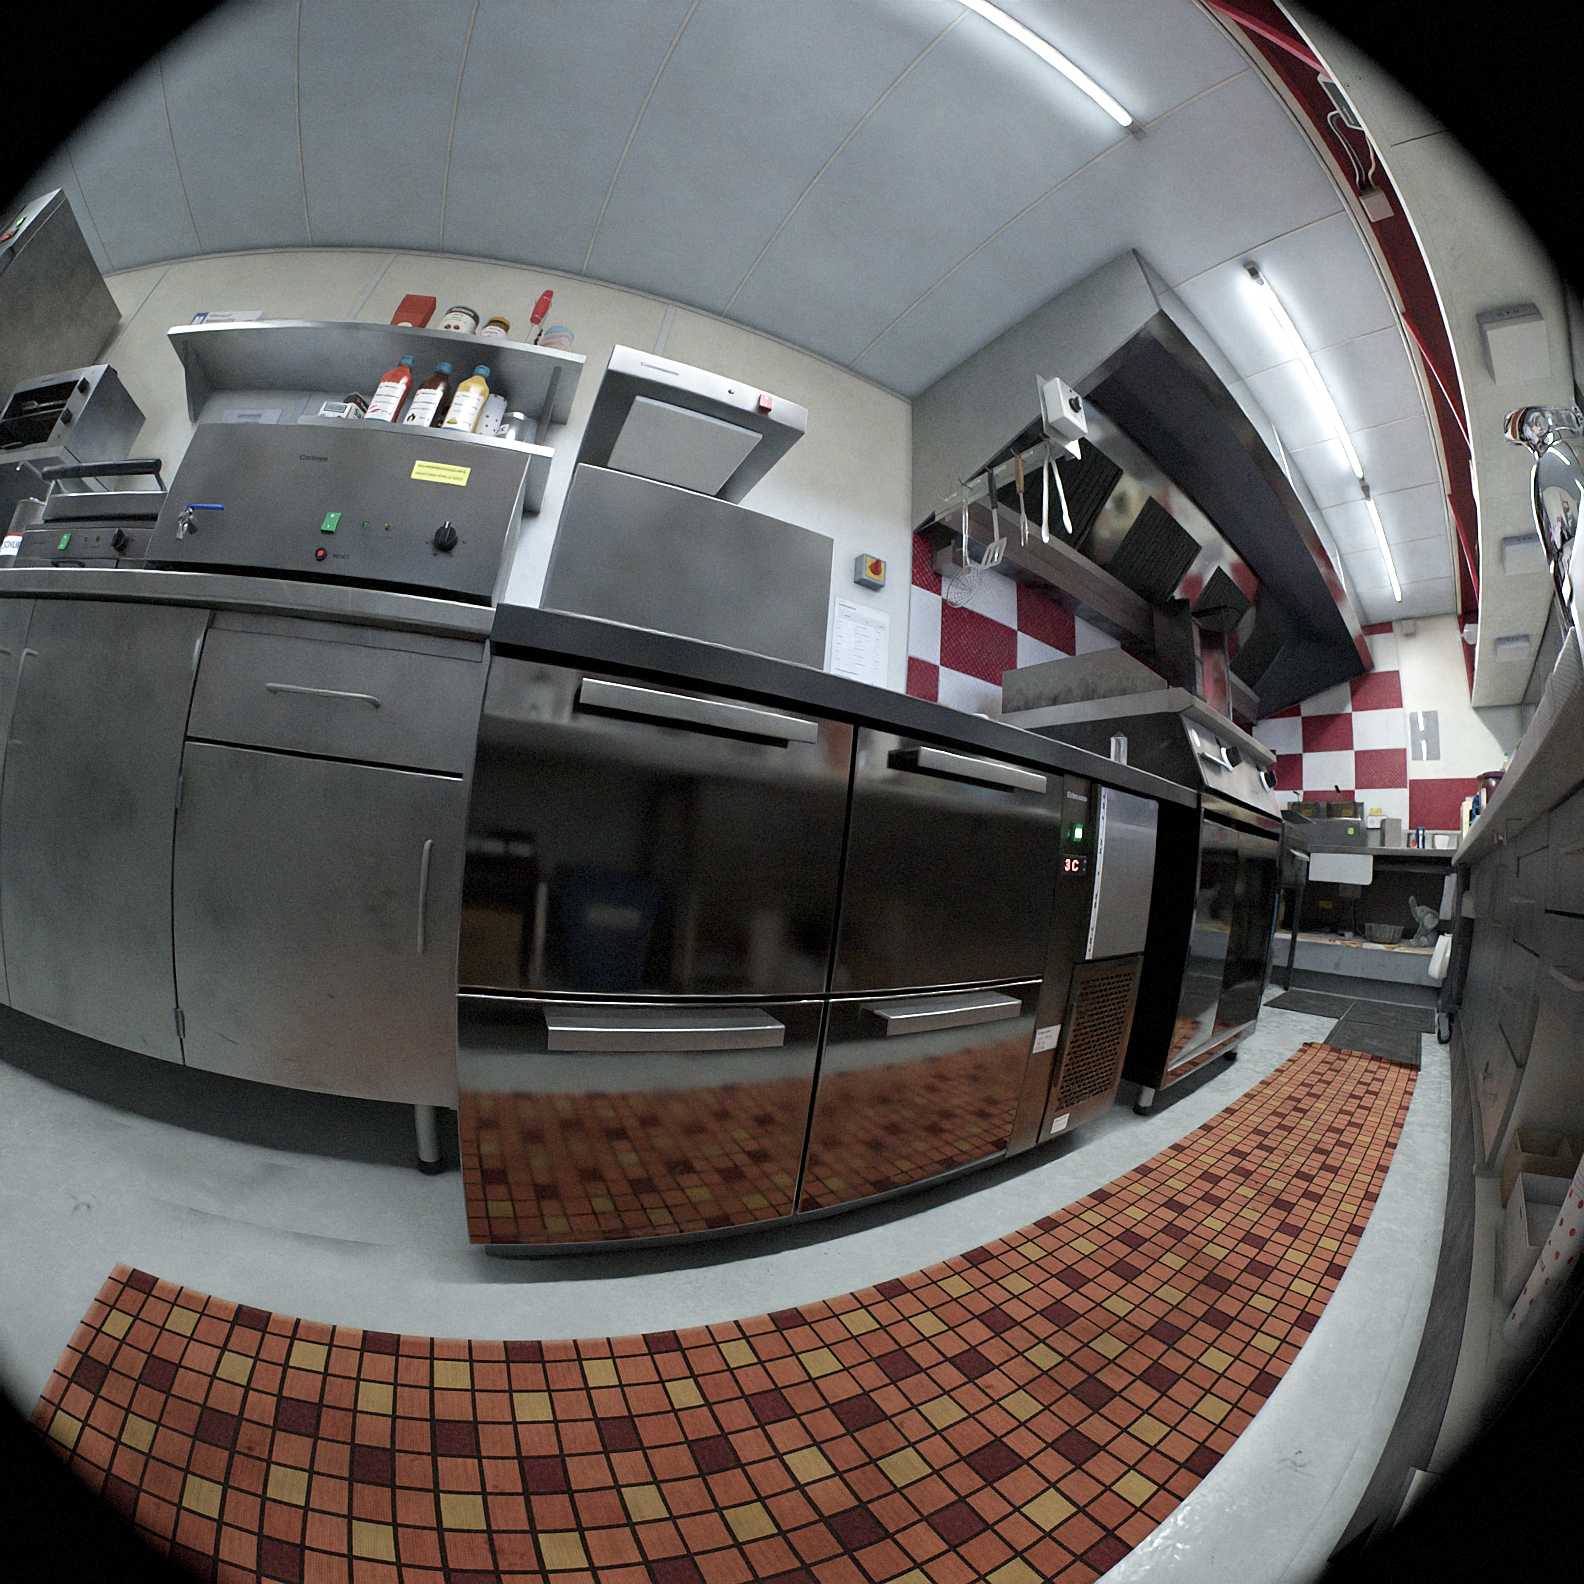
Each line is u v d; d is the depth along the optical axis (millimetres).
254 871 588
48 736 407
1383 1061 1059
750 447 881
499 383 1156
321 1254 442
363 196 798
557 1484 243
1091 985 930
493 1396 332
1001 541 1418
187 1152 481
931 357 1632
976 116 652
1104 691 1391
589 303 1366
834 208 1055
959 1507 231
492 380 1140
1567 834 218
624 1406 363
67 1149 304
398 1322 391
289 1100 754
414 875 692
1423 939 1622
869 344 1623
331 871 640
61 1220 198
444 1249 547
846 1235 732
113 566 486
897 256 1205
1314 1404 178
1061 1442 287
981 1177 902
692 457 923
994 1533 190
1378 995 1818
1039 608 2140
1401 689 2096
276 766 605
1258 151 382
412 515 657
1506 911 535
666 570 624
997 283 1223
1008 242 1051
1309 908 2650
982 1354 451
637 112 728
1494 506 546
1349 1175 596
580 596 583
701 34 489
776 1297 581
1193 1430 236
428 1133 710
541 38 437
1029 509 1897
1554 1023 221
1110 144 598
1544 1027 239
